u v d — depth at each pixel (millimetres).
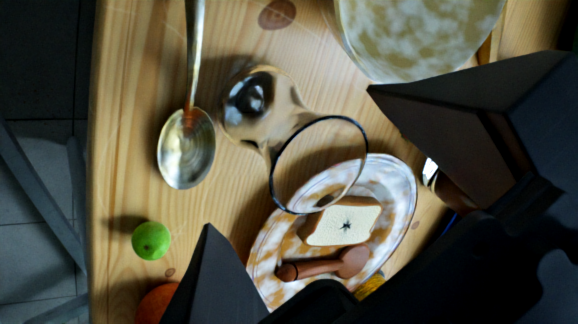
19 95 856
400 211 418
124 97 238
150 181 276
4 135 756
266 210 345
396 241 444
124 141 252
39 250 1080
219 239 151
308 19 270
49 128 931
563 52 74
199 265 125
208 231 147
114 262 296
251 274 354
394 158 364
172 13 225
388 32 282
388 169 370
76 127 964
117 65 226
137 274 313
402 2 283
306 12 266
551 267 56
